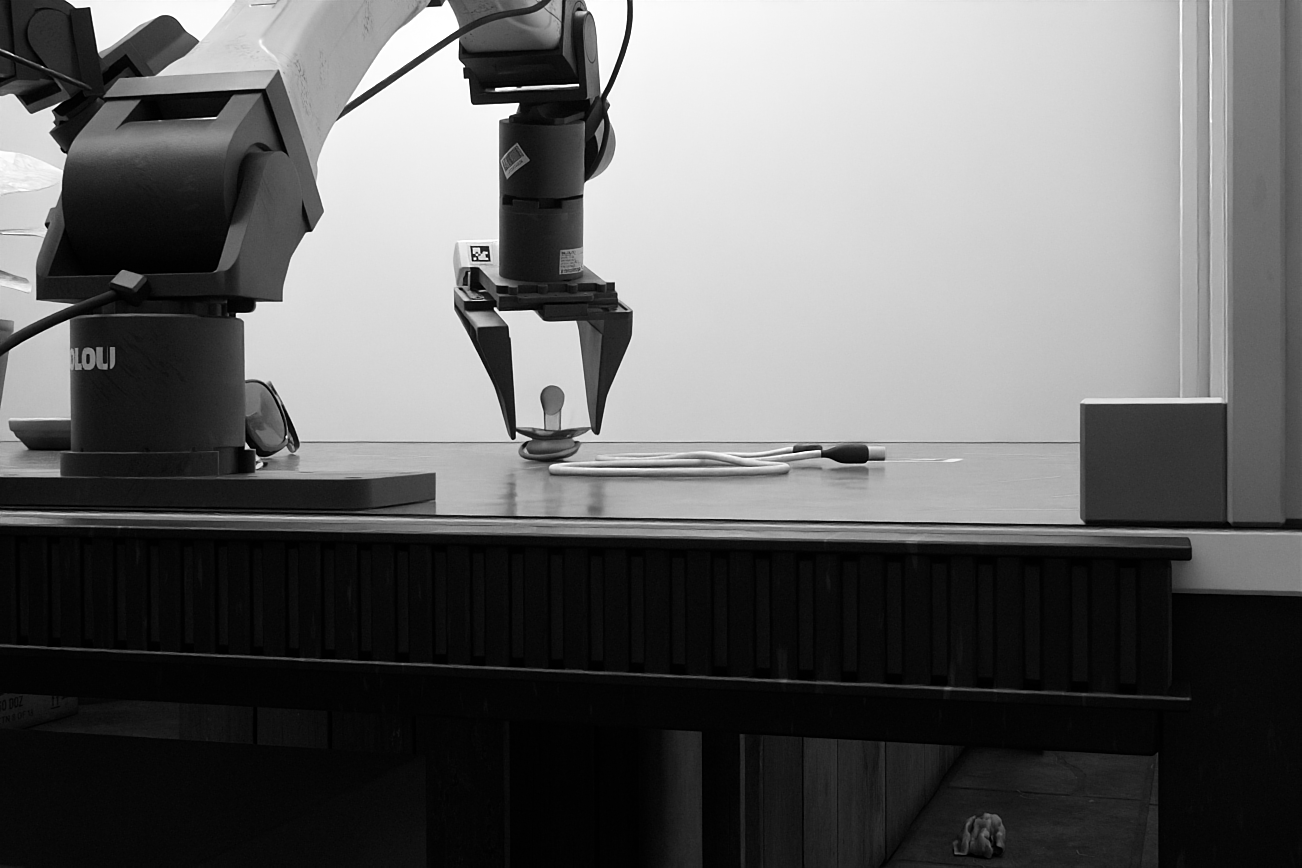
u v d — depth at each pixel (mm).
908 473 837
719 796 1826
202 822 991
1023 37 1529
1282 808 462
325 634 509
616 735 1864
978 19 1541
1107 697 436
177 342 584
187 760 1168
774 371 1603
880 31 1568
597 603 482
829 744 2237
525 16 989
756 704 507
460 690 536
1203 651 468
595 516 514
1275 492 452
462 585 492
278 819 998
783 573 463
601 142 1135
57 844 942
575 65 1053
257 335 1771
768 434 1606
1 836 960
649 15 1636
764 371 1606
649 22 1636
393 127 1720
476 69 1054
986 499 597
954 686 449
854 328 1579
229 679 561
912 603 452
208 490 567
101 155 607
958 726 489
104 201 604
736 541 466
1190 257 1450
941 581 453
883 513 521
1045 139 1524
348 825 1070
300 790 1074
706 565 469
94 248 612
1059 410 1524
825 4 1583
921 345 1560
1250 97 453
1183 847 470
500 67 1055
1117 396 1508
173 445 584
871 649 456
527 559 485
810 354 1592
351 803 1074
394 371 1723
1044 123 1524
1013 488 677
